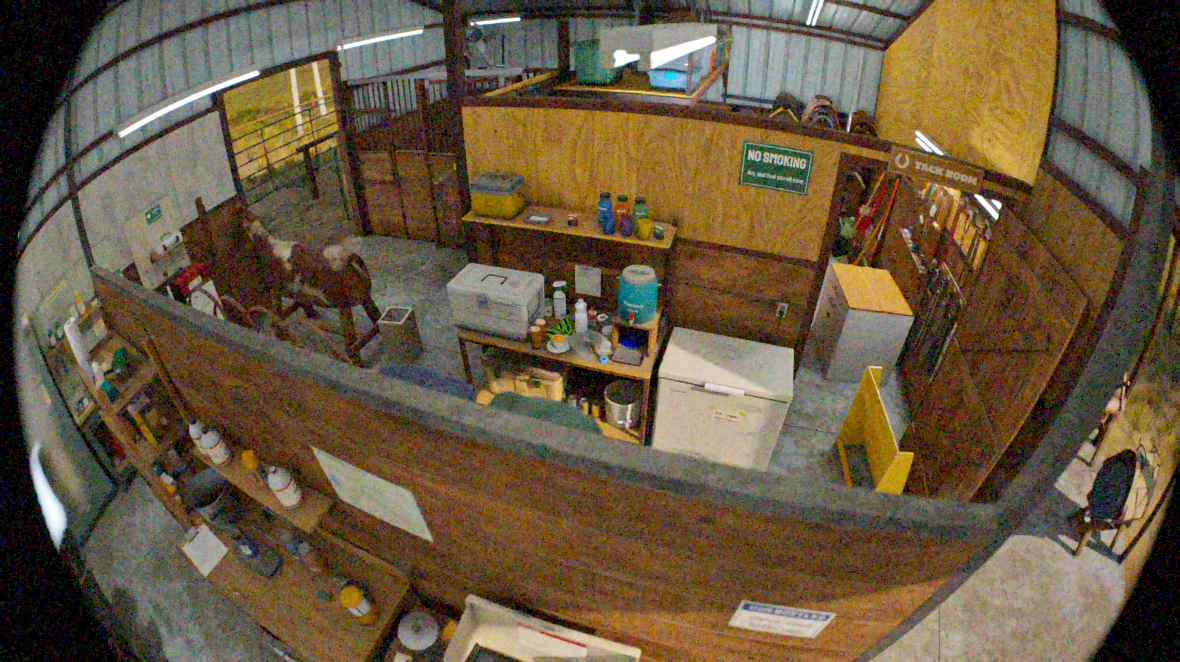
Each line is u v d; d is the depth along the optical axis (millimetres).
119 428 1440
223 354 1309
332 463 1410
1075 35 1340
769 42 6461
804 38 6236
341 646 1544
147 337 1620
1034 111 2025
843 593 985
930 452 2896
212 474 1934
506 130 3081
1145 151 932
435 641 1618
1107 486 2134
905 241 4404
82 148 2151
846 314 3831
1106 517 1997
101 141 2362
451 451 1097
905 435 3476
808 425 3775
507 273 3377
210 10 3103
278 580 1736
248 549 1739
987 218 2760
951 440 2590
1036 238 2099
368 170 6035
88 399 2370
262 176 9139
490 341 3348
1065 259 1773
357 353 4167
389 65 6191
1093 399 521
